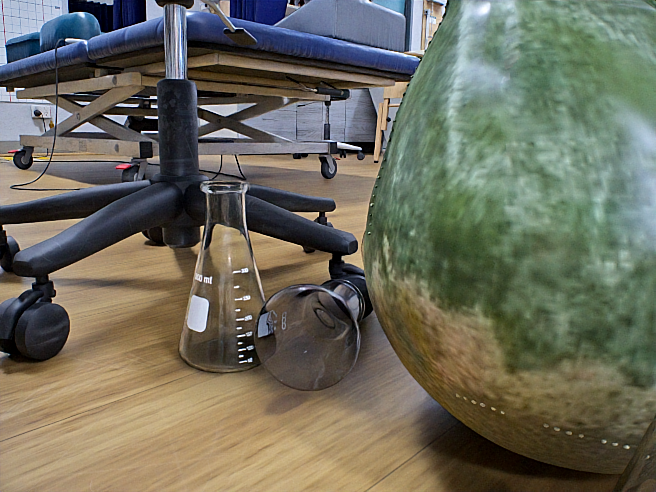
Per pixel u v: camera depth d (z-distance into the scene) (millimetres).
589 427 224
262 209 582
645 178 203
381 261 288
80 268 725
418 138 272
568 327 207
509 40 253
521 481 297
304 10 1591
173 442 327
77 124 2030
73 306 571
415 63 1777
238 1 3443
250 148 1824
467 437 341
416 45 6280
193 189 631
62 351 455
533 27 251
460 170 242
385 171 305
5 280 659
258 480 294
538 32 248
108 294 615
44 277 447
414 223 259
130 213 541
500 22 261
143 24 1286
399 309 273
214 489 285
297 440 333
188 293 627
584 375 210
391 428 350
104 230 503
